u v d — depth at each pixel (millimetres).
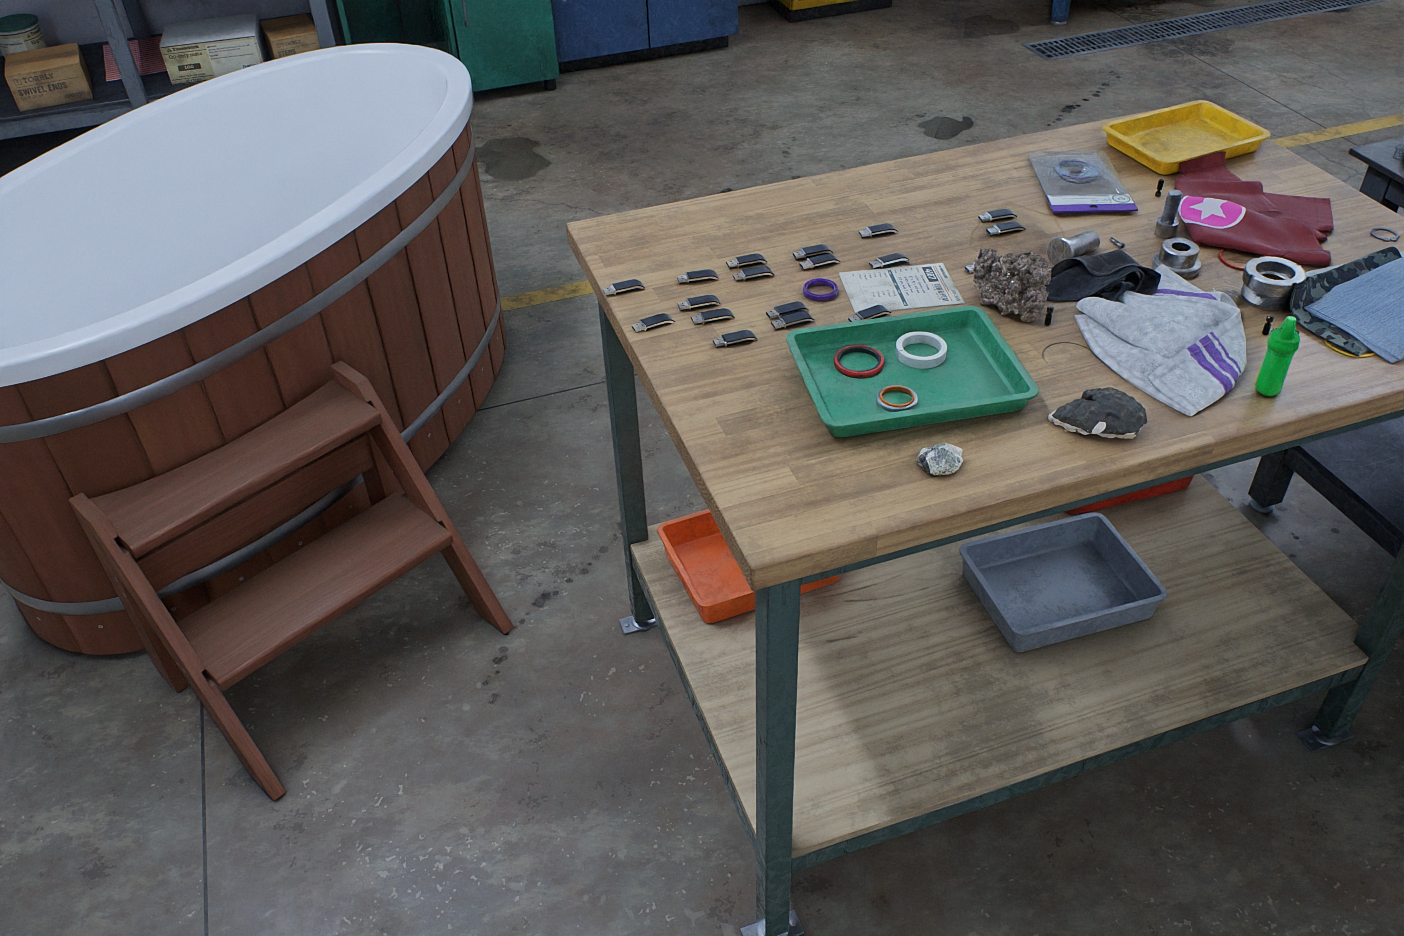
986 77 4260
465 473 2634
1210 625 1915
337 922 1815
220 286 1940
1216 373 1370
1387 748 2000
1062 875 1838
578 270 3301
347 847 1915
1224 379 1364
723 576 2029
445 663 2209
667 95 4223
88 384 1878
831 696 1828
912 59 4412
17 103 3685
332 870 1884
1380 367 1403
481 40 4058
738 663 1884
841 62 4411
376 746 2068
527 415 2792
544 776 2009
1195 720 1787
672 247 1674
